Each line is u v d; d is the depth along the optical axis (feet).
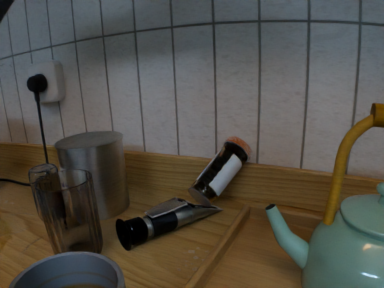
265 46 1.284
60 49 1.784
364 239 0.719
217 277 1.028
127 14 1.502
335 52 1.159
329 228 0.831
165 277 1.068
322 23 1.132
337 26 1.109
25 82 2.037
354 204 0.796
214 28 1.350
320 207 1.423
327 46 1.164
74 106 1.920
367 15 1.032
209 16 1.332
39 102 1.951
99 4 1.544
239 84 1.414
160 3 1.403
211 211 1.426
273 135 1.442
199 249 1.214
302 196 1.444
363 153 1.275
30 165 2.293
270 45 1.273
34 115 2.126
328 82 1.226
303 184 1.418
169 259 1.165
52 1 1.661
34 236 1.359
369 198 0.803
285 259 1.088
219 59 1.404
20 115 2.199
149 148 1.795
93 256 0.706
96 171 1.364
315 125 1.331
